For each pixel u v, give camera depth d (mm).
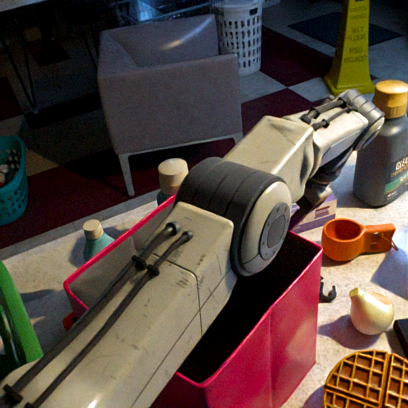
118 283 352
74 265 1055
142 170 2877
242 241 383
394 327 881
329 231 1048
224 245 373
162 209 796
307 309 705
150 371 338
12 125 3531
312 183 675
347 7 3075
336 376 758
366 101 616
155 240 371
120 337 328
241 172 407
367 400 736
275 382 718
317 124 492
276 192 398
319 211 1089
